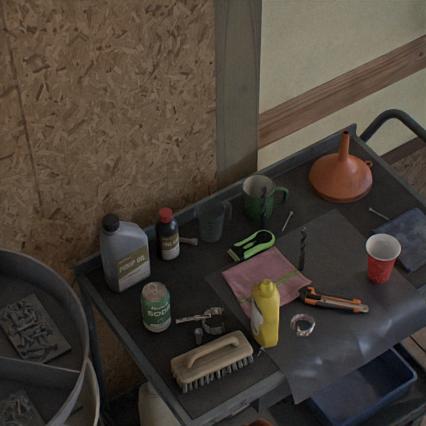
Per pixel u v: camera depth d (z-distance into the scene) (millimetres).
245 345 2379
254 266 2577
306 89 2985
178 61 2378
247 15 2426
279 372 2391
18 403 2020
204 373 2339
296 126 3068
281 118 3002
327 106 3092
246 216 2679
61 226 2518
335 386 3124
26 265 2206
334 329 2458
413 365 3153
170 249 2562
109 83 2299
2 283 2238
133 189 2582
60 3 2079
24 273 2225
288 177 2775
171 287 2549
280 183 2762
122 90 2336
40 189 2393
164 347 2437
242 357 2367
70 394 1974
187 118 2524
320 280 2553
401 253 2593
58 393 2061
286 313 2490
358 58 3030
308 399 3046
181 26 2311
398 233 2637
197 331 2417
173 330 2467
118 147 2451
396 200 2716
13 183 2331
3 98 2154
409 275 2559
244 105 2634
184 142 2576
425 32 3136
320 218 2680
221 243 2635
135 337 2457
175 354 2424
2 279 2245
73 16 2119
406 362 3072
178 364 2350
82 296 2634
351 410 3071
